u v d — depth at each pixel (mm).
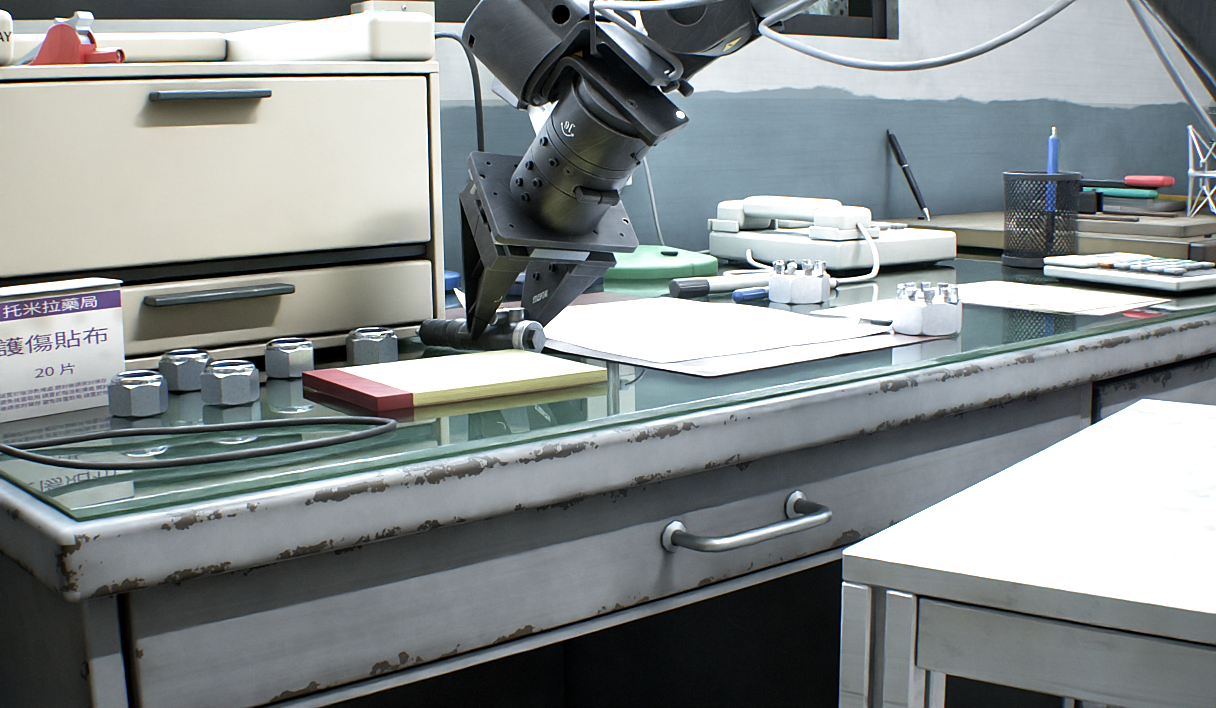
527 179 926
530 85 897
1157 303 1219
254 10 1412
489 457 740
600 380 897
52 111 882
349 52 1043
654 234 1735
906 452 977
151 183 929
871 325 1113
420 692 1541
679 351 1002
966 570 678
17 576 707
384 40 1025
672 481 846
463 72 1547
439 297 1076
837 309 1208
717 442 835
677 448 816
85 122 897
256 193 976
